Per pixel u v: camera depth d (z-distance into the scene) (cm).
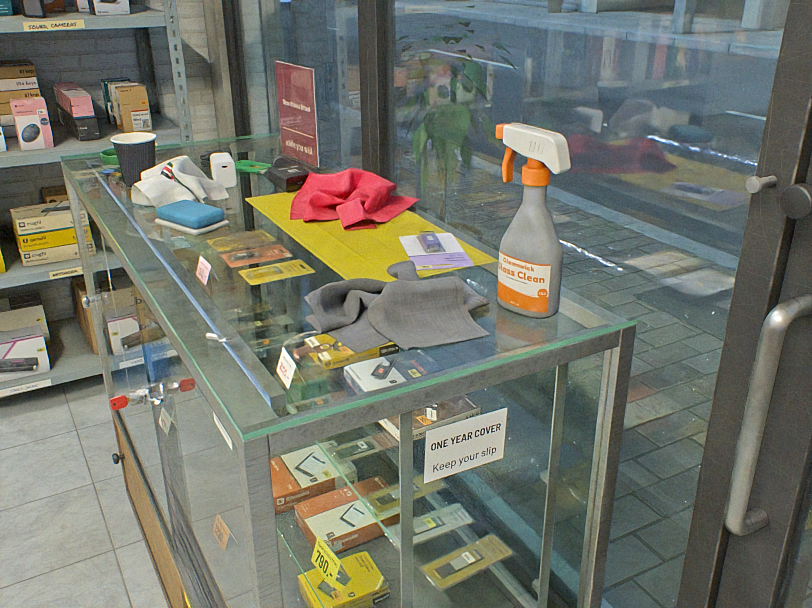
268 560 80.8
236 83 269.5
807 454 87.2
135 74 270.1
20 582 186.1
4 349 242.8
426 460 88.1
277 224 127.9
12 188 264.5
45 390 264.5
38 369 250.1
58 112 256.0
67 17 218.3
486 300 98.2
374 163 187.4
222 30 265.3
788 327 85.6
